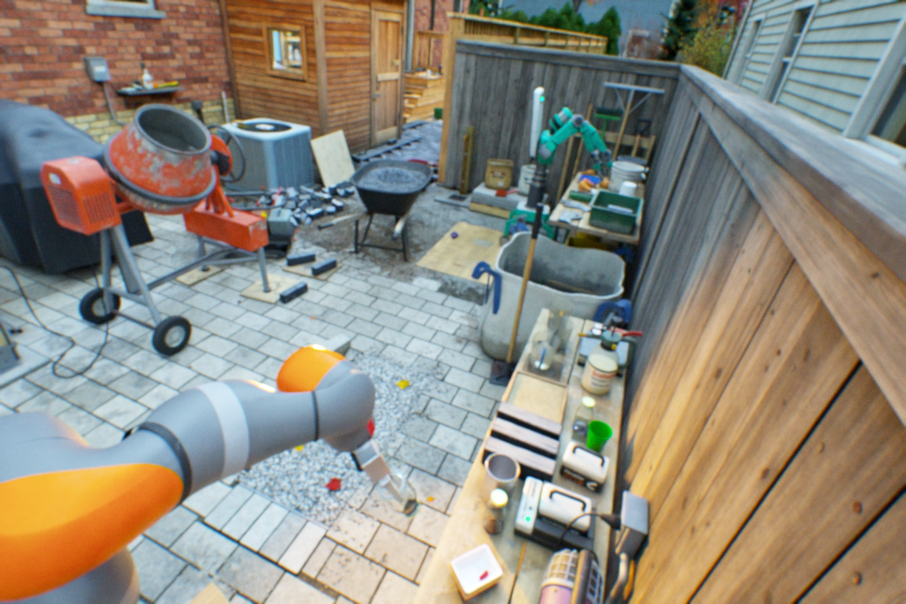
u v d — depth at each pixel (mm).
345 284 3689
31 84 4403
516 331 2685
